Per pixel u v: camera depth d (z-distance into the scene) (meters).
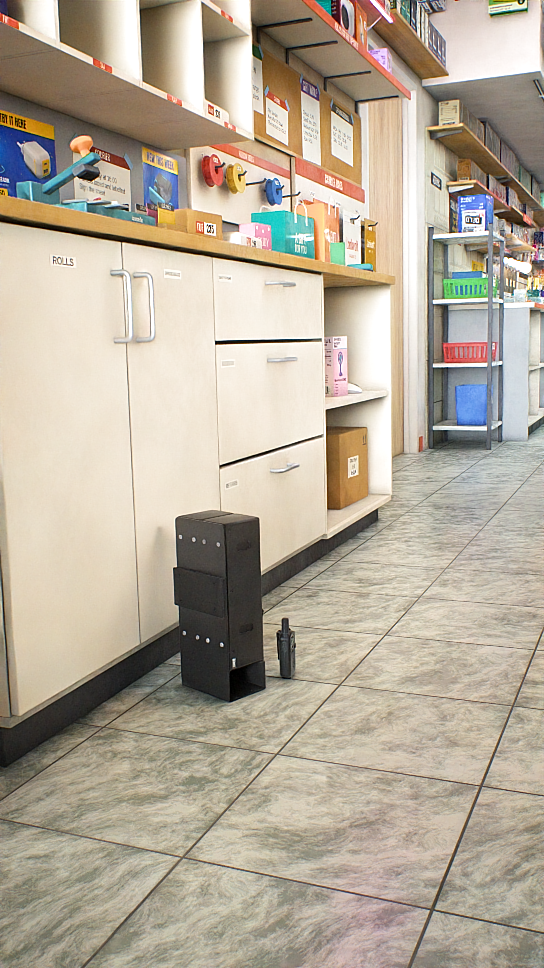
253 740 1.613
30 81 1.920
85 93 2.021
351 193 4.165
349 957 1.040
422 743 1.583
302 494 2.631
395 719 1.686
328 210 3.270
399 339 5.409
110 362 1.690
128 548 1.769
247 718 1.708
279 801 1.396
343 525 2.987
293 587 2.608
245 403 2.248
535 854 1.236
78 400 1.601
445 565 2.814
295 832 1.307
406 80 5.063
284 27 3.221
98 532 1.672
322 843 1.277
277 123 3.379
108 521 1.701
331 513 3.170
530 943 1.055
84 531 1.631
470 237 5.573
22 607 1.477
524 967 1.016
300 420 2.597
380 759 1.527
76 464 1.602
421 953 1.043
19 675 1.476
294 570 2.734
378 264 4.960
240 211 3.089
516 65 5.167
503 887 1.164
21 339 1.453
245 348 2.237
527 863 1.215
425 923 1.096
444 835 1.289
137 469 1.790
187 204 2.767
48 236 1.508
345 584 2.626
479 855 1.237
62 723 1.676
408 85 5.162
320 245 3.243
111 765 1.531
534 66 5.133
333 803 1.386
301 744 1.592
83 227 1.571
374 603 2.429
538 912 1.112
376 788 1.429
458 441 6.145
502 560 2.858
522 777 1.452
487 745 1.569
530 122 6.361
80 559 1.622
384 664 1.972
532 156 7.574
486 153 6.236
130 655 1.887
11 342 1.431
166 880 1.198
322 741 1.601
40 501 1.511
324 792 1.421
